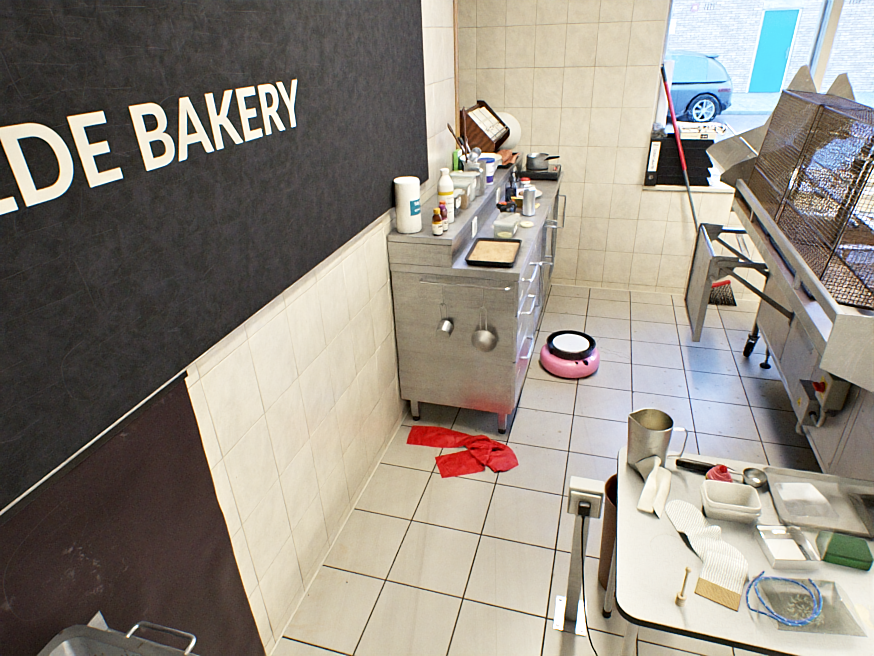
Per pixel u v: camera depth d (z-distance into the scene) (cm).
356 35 192.6
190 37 118.9
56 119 92.2
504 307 244.7
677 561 125.8
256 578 171.4
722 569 121.8
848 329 132.0
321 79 173.0
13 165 86.4
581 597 199.3
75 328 99.7
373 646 185.8
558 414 294.5
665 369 329.8
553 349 322.2
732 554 126.3
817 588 113.7
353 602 200.4
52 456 98.0
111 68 101.2
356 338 225.3
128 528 118.2
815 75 356.4
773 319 298.0
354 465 237.4
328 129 180.6
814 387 211.3
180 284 123.7
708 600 117.1
